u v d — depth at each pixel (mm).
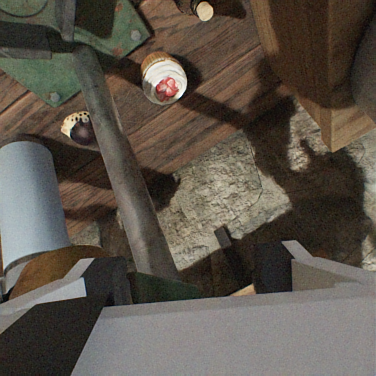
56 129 476
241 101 580
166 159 635
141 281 164
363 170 531
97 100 324
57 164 535
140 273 169
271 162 605
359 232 497
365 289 51
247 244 564
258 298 52
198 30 431
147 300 159
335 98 327
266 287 87
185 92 512
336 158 555
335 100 330
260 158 619
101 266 94
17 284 129
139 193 265
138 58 431
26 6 323
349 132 401
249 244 563
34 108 433
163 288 183
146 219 251
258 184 599
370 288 51
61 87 409
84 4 340
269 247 95
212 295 563
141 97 487
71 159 538
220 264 575
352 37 263
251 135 646
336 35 255
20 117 436
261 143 628
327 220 523
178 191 674
